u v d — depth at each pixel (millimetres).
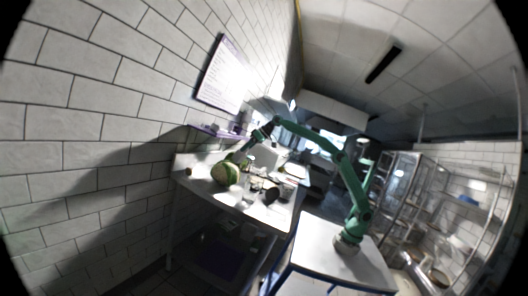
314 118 6173
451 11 375
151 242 808
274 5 1114
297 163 3370
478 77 615
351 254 650
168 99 658
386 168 6923
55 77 164
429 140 3102
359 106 4017
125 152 524
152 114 603
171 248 901
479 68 522
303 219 966
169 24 465
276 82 2028
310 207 3674
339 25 1555
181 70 655
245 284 754
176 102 715
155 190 765
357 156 7084
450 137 2059
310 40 2172
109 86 365
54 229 202
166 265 916
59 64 161
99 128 380
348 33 1622
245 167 1312
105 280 420
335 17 1444
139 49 410
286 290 863
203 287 941
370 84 2620
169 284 825
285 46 1832
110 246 487
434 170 1121
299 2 1419
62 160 255
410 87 1910
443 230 921
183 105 773
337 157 705
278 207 894
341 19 1425
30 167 128
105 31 255
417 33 928
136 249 676
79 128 301
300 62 3022
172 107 703
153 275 825
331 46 2096
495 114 625
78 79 245
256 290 1086
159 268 916
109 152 447
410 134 3776
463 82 904
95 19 199
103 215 450
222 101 1077
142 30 378
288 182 1527
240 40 965
